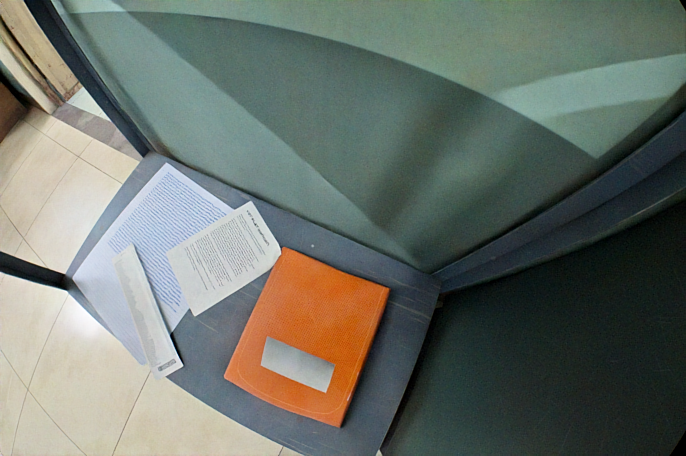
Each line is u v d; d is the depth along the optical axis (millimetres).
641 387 105
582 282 219
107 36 272
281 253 479
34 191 753
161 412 529
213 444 511
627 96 107
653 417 81
